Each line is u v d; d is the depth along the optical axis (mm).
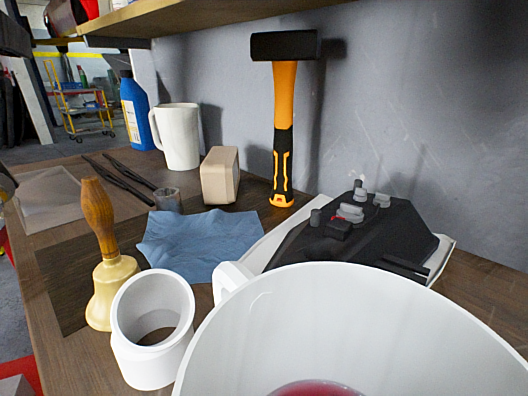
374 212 323
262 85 603
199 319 301
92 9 4101
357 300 135
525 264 366
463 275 360
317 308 141
